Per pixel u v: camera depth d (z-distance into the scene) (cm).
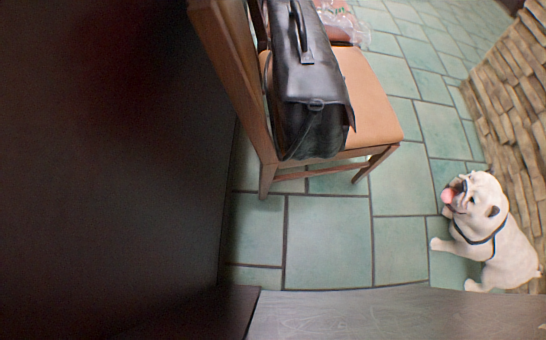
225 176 89.3
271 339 27.5
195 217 55.8
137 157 29.8
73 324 14.4
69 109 16.3
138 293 28.1
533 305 17.7
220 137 78.4
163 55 33.8
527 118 72.2
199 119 55.8
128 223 27.5
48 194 14.2
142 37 26.7
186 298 47.2
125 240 26.5
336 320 36.7
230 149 96.4
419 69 136.6
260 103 43.6
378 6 172.8
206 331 29.7
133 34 24.4
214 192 73.8
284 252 91.1
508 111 85.9
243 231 94.5
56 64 13.6
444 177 102.7
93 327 17.2
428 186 100.9
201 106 56.5
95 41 18.0
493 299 28.8
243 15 39.4
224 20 24.5
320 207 98.3
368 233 93.0
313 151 50.1
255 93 39.9
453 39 160.0
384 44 145.9
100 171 21.9
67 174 16.7
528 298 21.3
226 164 90.2
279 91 34.3
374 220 95.2
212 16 20.5
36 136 12.7
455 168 104.7
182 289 45.3
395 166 105.6
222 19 23.3
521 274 49.6
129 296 25.7
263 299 56.1
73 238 17.1
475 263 82.9
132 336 21.6
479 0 233.5
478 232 60.2
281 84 34.1
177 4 34.6
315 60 35.8
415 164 106.0
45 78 12.7
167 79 36.7
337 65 36.8
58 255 14.7
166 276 38.2
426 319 29.5
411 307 39.1
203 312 40.1
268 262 89.2
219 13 22.2
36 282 11.5
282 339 27.6
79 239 17.9
